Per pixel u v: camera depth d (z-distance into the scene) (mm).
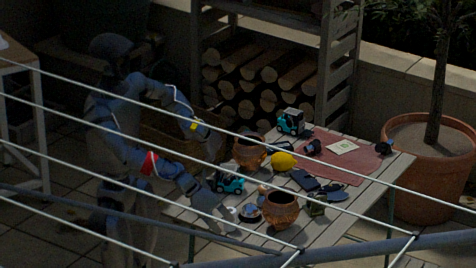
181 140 5096
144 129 4946
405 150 4452
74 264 4040
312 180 3429
